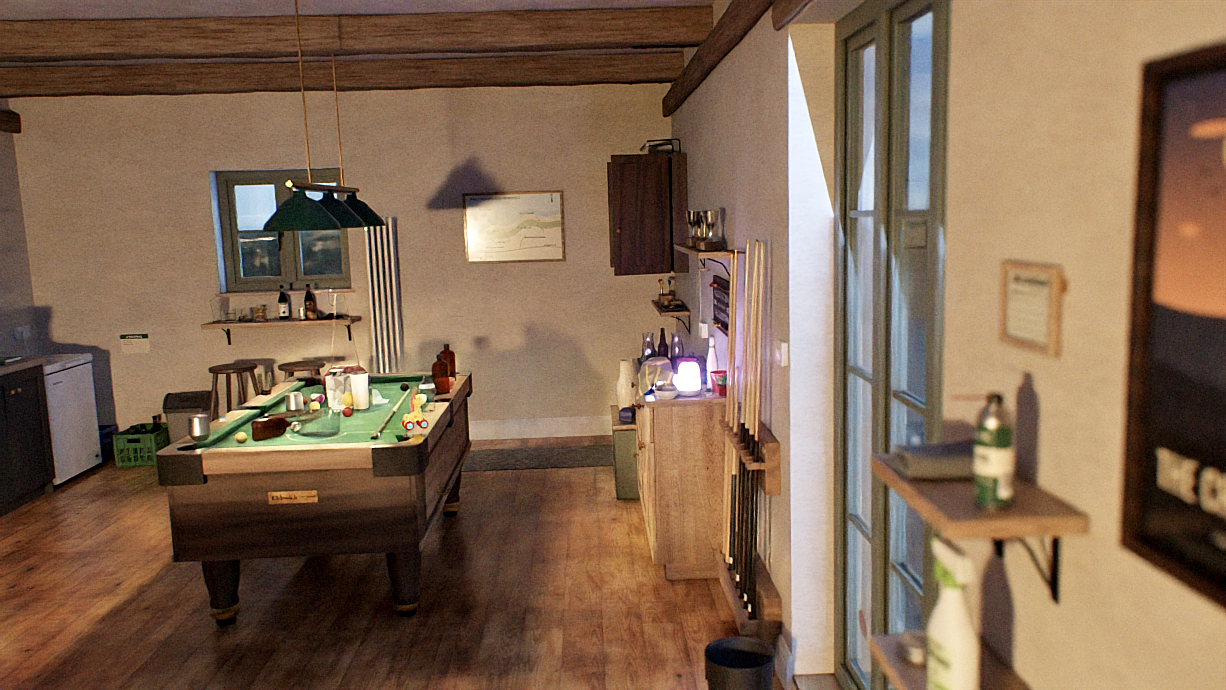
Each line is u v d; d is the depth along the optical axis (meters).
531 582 4.604
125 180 7.201
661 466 4.497
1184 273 1.098
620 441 5.817
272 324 7.086
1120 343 1.257
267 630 4.172
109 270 7.290
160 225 7.254
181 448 4.055
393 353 7.306
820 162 3.203
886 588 2.865
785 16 3.060
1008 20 1.549
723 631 4.010
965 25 1.719
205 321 7.366
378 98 7.173
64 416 6.602
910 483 1.526
